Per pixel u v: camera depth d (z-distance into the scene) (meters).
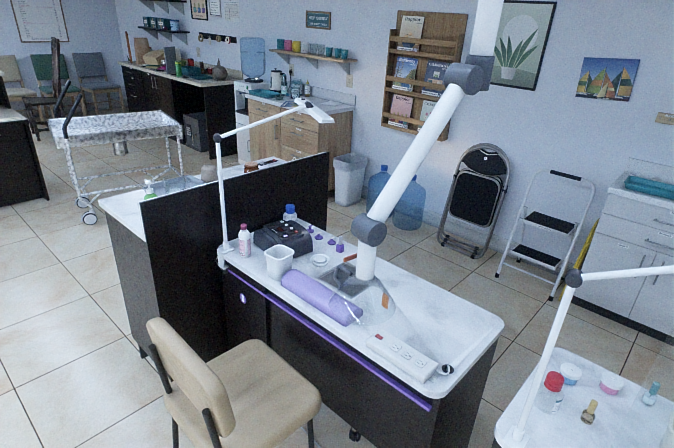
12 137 3.631
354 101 4.066
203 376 1.154
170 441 1.868
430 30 3.337
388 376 1.389
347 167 3.939
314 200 2.315
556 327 0.923
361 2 3.704
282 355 1.836
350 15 3.822
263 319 1.823
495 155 3.206
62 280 2.875
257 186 1.983
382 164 4.087
